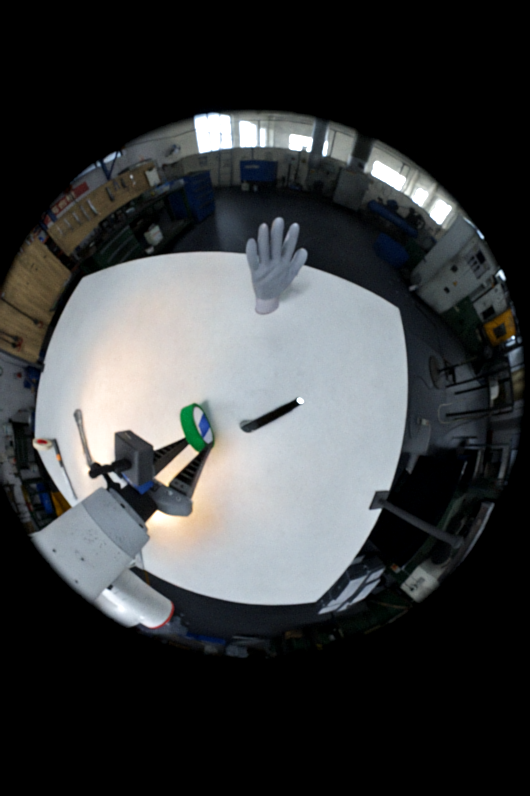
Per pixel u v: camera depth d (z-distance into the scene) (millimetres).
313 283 422
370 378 366
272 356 375
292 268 285
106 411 348
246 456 334
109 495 84
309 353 377
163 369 370
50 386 362
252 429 335
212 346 380
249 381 364
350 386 362
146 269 452
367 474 318
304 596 213
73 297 472
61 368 379
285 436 342
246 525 299
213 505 309
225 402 356
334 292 417
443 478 515
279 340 383
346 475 321
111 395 357
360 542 269
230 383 364
